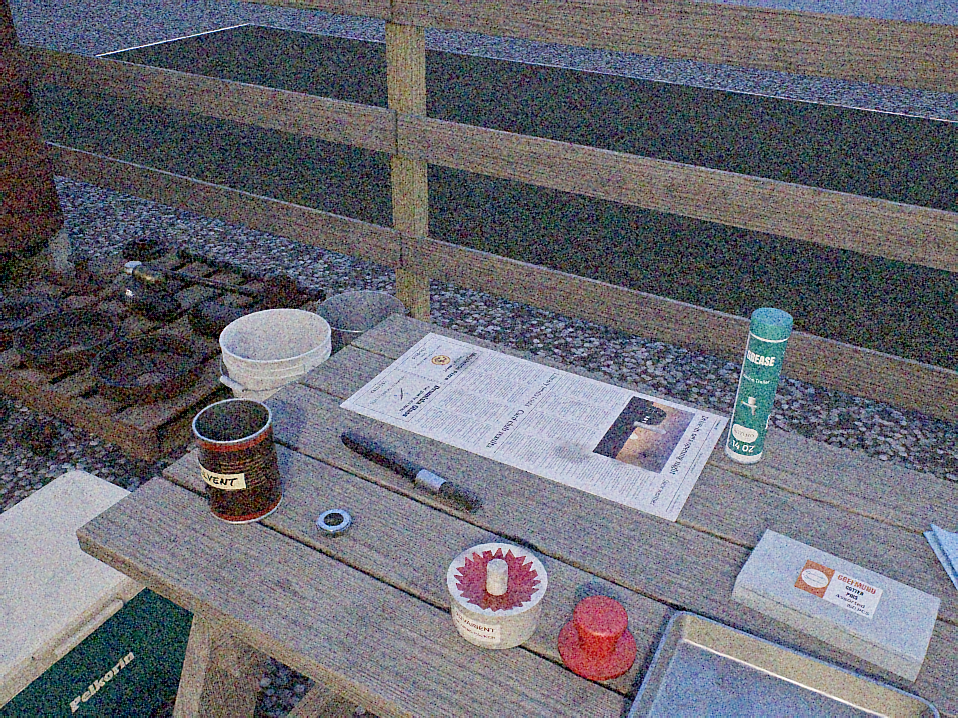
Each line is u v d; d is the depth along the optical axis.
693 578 1.074
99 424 2.510
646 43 2.162
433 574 1.075
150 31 7.926
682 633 0.984
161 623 1.695
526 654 0.971
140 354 2.715
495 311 3.285
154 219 4.036
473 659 0.964
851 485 1.235
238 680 1.156
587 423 1.352
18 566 1.589
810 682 0.931
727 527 1.156
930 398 2.195
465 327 3.175
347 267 3.608
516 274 2.693
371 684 0.934
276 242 3.823
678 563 1.096
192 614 1.777
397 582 1.065
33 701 1.452
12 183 3.162
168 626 1.718
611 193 2.398
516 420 1.358
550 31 2.278
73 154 3.595
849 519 1.172
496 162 2.546
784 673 0.942
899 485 1.236
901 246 2.066
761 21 2.002
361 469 1.252
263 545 1.116
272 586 1.055
